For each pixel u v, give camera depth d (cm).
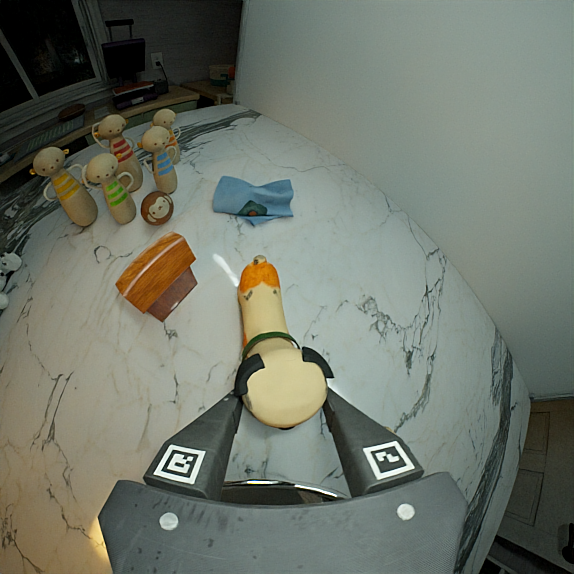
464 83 17.5
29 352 13.9
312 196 40.9
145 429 17.0
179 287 22.9
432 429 24.8
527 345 32.9
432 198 40.3
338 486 18.9
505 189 24.5
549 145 12.5
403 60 21.8
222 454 7.2
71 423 13.2
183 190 34.0
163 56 62.3
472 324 37.8
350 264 34.9
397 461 5.8
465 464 22.1
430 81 21.9
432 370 29.7
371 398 25.5
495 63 10.9
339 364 26.8
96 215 25.9
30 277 17.8
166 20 41.6
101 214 27.3
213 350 23.8
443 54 15.8
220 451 7.1
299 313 28.8
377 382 26.8
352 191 46.0
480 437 25.2
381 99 32.4
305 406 10.8
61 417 12.8
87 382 16.6
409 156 38.1
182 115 51.1
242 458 18.7
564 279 19.8
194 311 25.2
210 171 38.0
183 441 6.8
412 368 29.0
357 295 32.5
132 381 19.0
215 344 24.2
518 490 34.0
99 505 9.4
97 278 22.7
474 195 31.2
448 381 29.5
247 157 43.1
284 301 29.0
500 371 34.4
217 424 8.6
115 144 20.9
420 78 22.7
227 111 57.4
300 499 17.2
